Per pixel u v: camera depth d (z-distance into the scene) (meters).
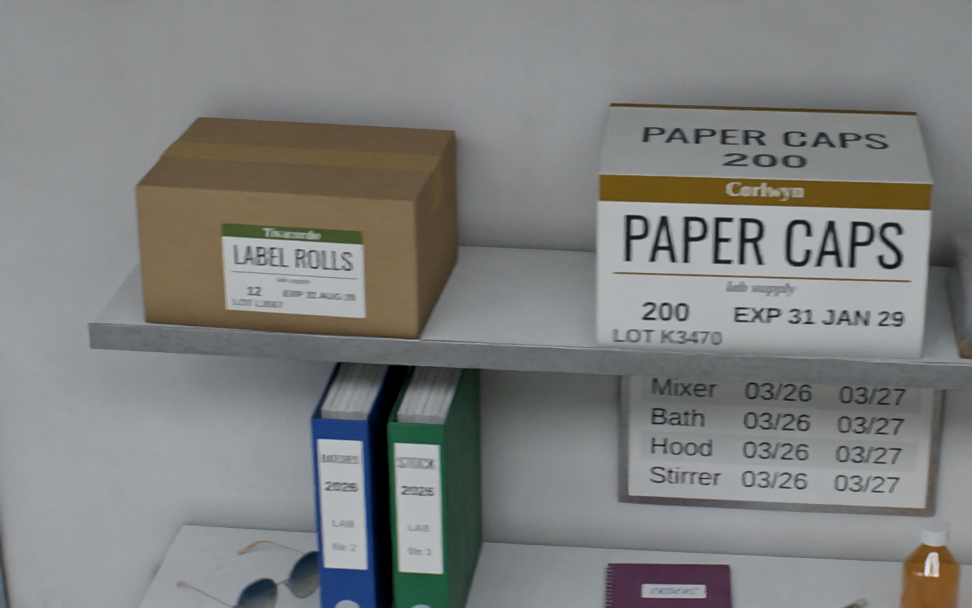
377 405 2.352
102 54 2.438
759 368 2.234
